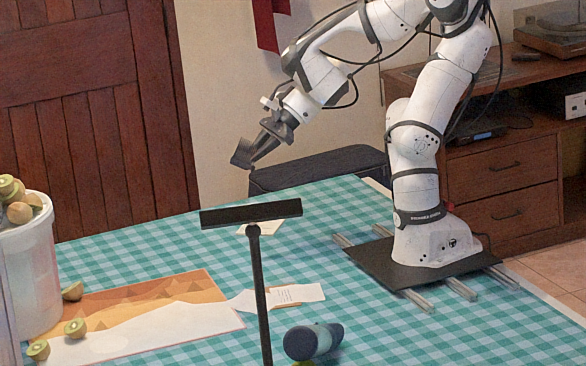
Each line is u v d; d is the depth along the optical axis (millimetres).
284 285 3489
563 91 5347
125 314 3422
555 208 5398
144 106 5115
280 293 3446
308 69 3469
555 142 5305
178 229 3904
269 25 5020
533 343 3099
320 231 3795
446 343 3136
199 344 3245
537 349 3073
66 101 5005
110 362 3205
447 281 3398
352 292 3424
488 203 5269
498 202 5285
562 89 5371
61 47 4929
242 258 3677
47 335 3357
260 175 5147
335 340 3115
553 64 5257
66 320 3423
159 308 3435
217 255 3711
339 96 3492
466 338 3149
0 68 4867
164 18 5032
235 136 5296
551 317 3206
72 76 4976
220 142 5279
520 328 3170
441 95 3322
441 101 3323
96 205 5170
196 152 5252
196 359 3178
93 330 3358
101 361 3207
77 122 5045
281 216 2343
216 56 5167
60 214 5125
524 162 5277
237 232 3828
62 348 3286
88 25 4943
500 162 5234
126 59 5035
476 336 3154
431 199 3428
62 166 5073
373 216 3858
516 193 5305
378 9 3395
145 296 3507
